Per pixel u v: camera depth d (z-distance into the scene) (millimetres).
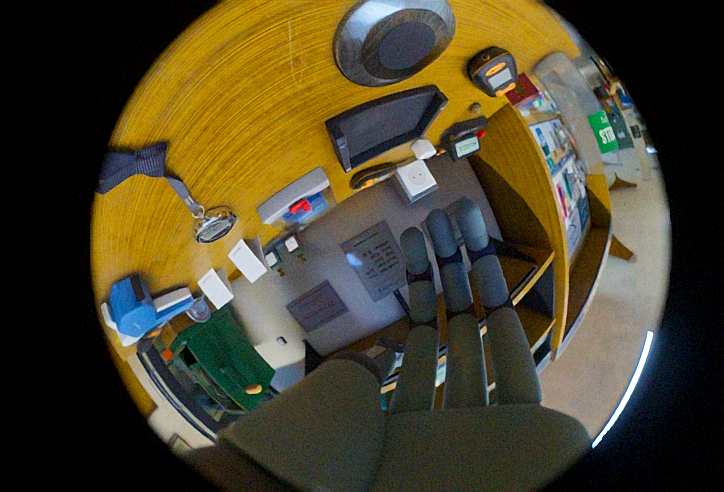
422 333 73
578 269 651
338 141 131
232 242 222
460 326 68
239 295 486
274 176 160
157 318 75
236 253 252
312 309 520
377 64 70
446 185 527
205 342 255
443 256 88
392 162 392
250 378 330
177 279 133
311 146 153
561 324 357
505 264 458
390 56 65
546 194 300
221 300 251
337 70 72
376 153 218
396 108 142
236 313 490
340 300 526
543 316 429
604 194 458
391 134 205
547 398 497
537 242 410
